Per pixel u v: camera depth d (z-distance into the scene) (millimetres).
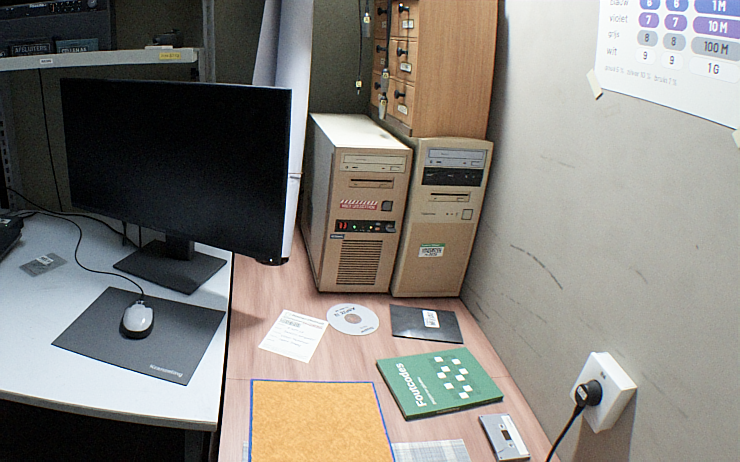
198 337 847
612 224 433
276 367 775
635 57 374
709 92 254
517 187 699
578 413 398
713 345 227
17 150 1584
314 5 1221
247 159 858
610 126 439
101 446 1357
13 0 1116
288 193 1117
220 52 1328
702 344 243
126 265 1123
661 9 312
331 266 963
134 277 1085
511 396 596
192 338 845
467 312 850
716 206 249
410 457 534
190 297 990
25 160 1591
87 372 766
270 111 799
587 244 486
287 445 596
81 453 1328
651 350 324
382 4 974
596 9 442
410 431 583
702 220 269
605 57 437
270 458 577
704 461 189
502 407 580
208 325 882
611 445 349
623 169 413
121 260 1149
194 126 913
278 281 1063
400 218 892
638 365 341
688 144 293
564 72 541
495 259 766
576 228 516
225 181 905
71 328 889
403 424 600
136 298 991
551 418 497
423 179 838
